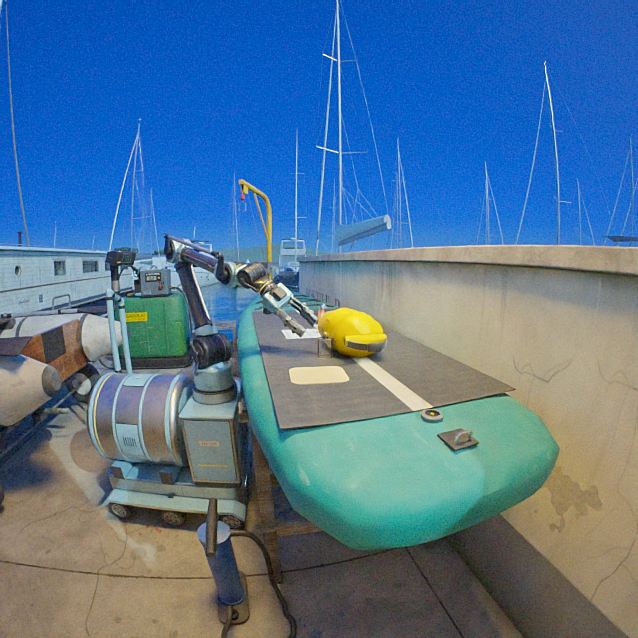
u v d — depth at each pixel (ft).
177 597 2.678
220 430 3.761
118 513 3.800
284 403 2.216
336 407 2.153
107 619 2.146
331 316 3.486
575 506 1.832
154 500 3.817
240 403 3.410
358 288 7.159
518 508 2.494
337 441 1.771
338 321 3.335
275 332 4.551
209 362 3.975
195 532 3.849
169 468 3.949
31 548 2.727
